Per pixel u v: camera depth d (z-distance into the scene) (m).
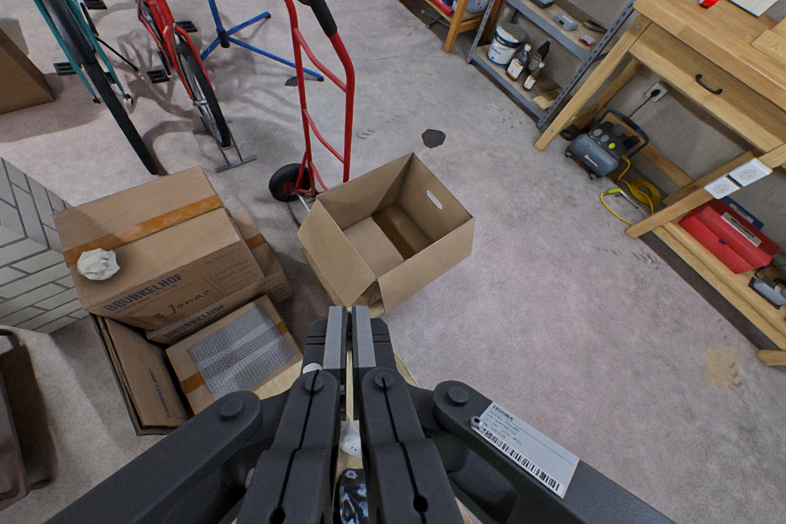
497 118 2.189
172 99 1.827
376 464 0.050
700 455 1.366
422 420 0.070
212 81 1.940
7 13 1.940
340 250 0.841
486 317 1.507
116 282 0.720
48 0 0.980
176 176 0.867
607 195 2.007
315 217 0.879
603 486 0.053
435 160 1.921
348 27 2.413
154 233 0.787
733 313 1.736
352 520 0.410
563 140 2.188
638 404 1.427
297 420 0.063
